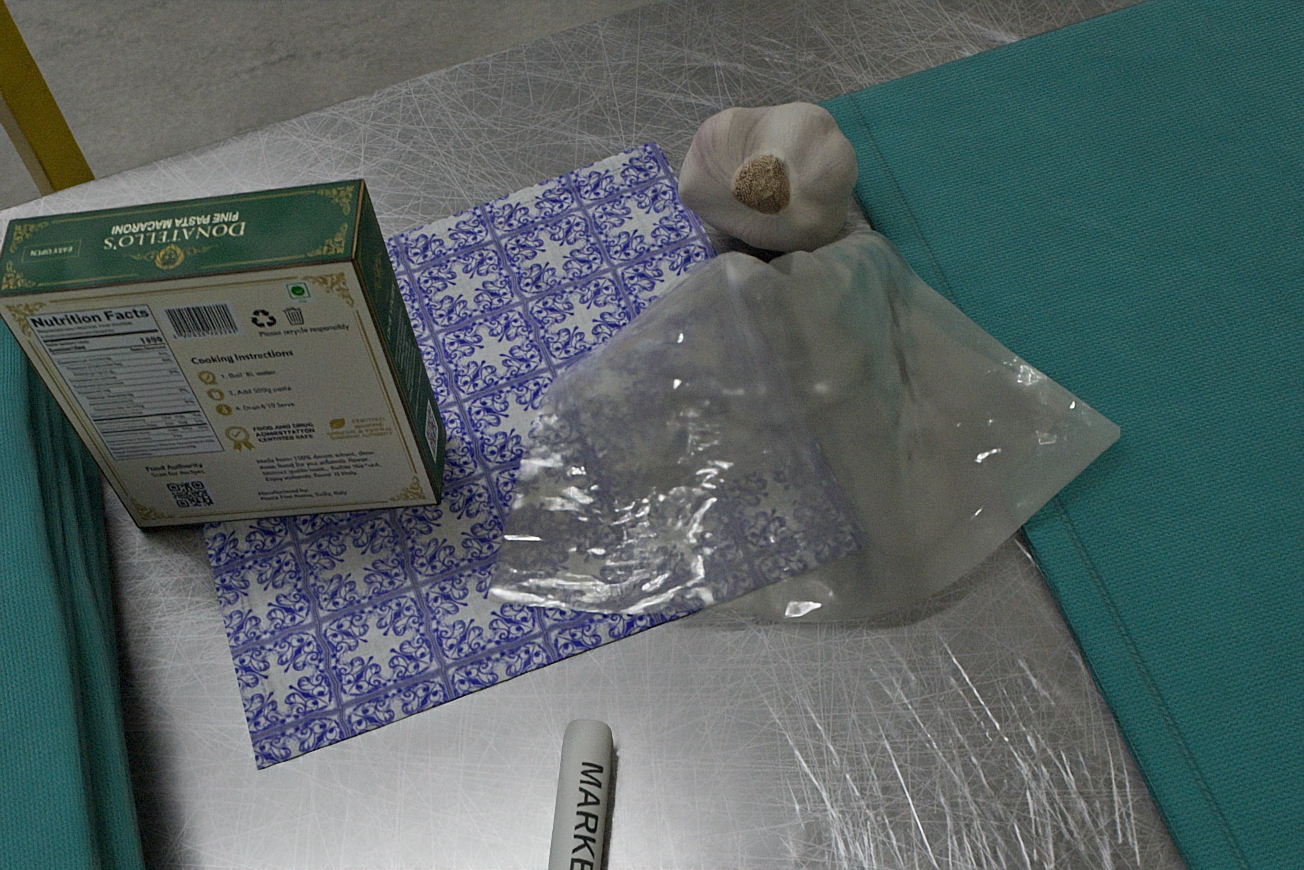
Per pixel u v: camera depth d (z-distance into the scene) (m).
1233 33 0.640
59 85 2.039
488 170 0.689
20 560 0.547
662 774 0.535
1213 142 0.615
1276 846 0.480
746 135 0.598
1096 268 0.596
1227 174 0.606
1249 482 0.541
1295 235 0.586
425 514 0.605
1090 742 0.512
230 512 0.615
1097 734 0.513
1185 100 0.627
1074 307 0.590
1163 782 0.495
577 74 0.707
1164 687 0.511
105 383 0.549
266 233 0.504
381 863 0.539
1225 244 0.590
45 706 0.518
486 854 0.533
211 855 0.553
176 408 0.560
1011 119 0.640
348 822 0.549
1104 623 0.525
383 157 0.705
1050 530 0.545
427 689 0.568
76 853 0.490
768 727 0.536
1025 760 0.513
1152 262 0.593
